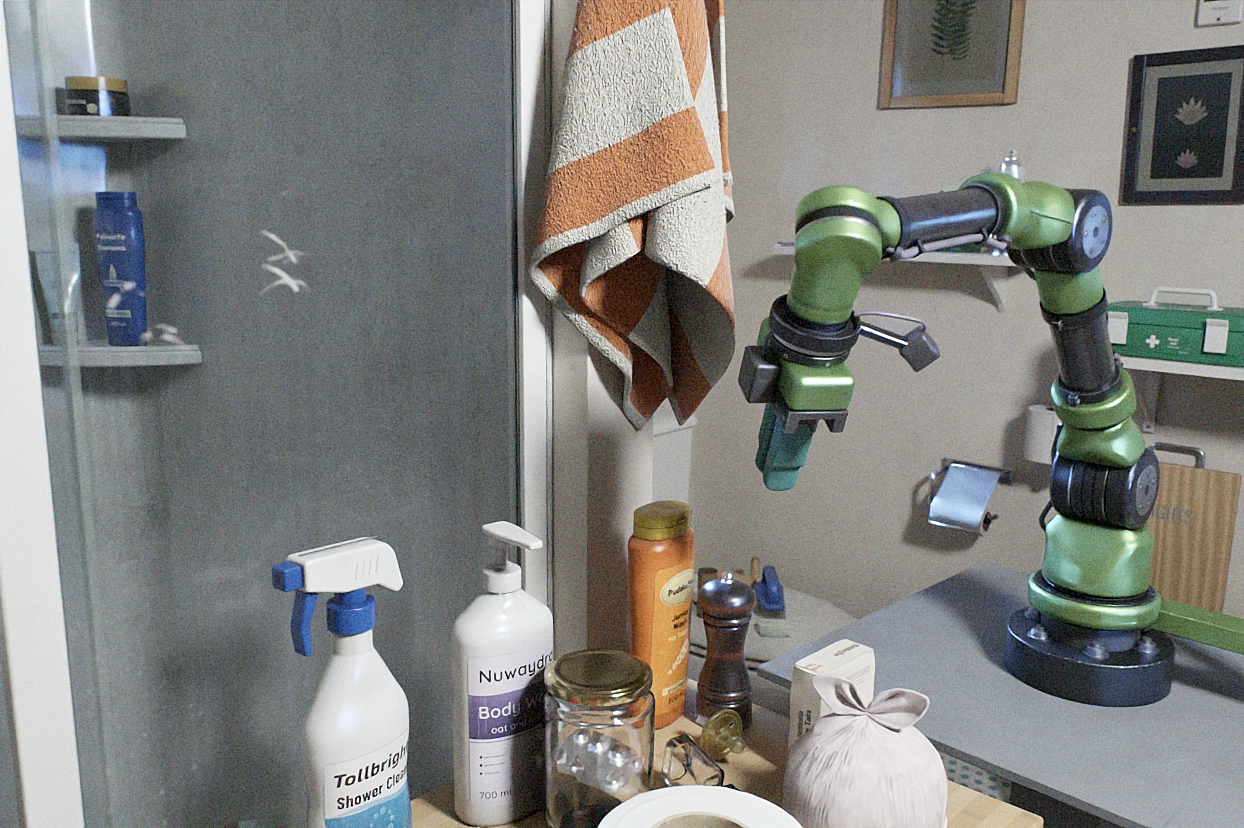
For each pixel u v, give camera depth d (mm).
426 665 1273
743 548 2769
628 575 995
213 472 1580
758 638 2123
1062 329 1005
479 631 829
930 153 2277
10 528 713
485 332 1116
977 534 2221
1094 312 983
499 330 1100
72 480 1648
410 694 1305
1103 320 1001
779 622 2142
